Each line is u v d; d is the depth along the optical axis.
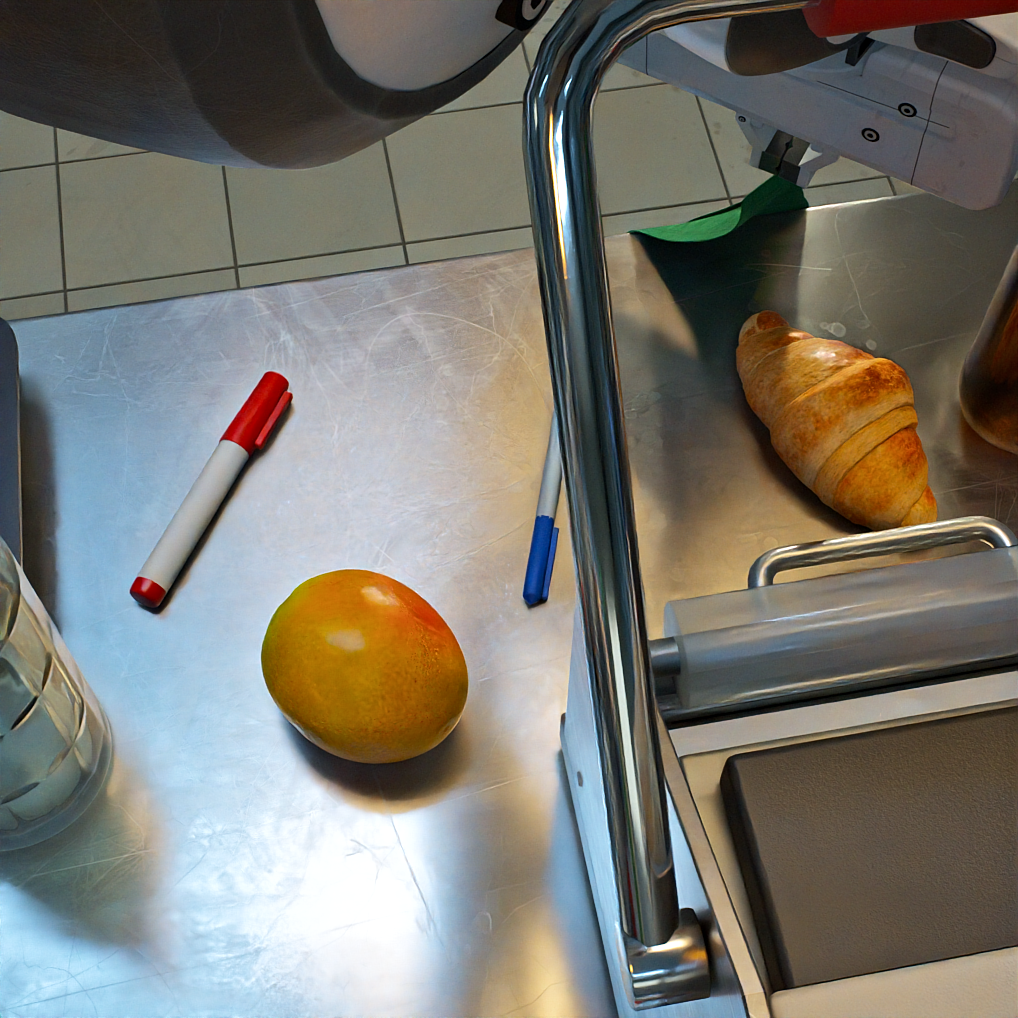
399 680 0.661
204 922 0.682
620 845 0.401
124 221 1.956
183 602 0.755
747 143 2.024
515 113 2.046
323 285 0.846
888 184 1.993
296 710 0.672
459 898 0.688
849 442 0.753
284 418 0.806
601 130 2.033
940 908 0.521
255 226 1.954
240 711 0.729
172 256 1.931
